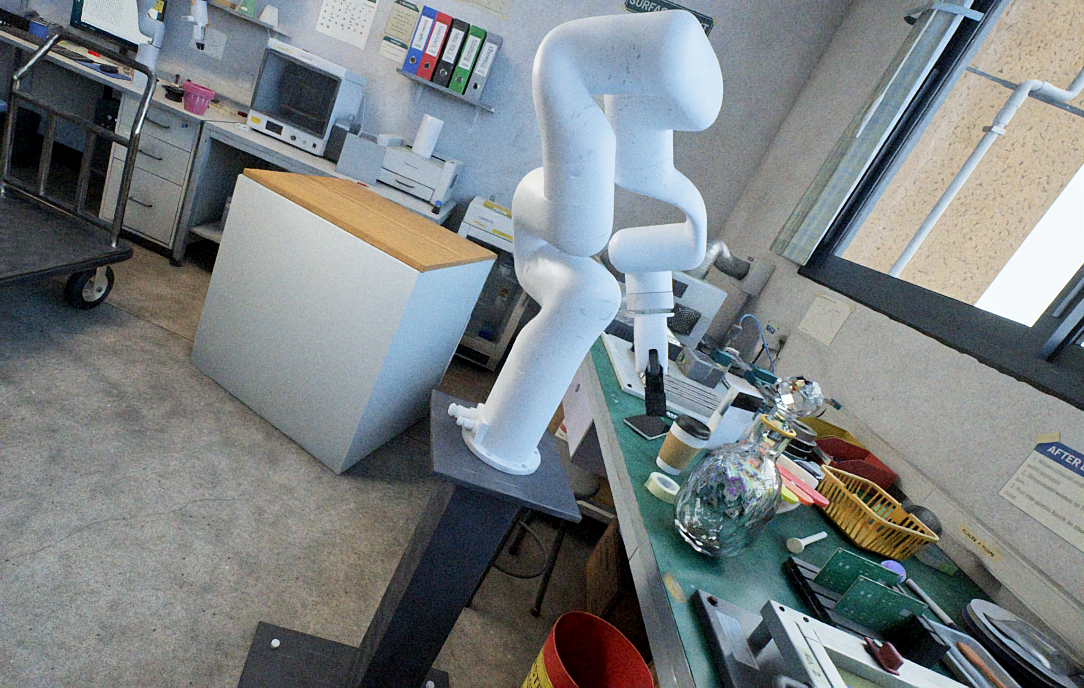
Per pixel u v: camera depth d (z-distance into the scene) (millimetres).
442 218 2707
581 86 636
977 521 1133
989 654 839
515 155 3129
